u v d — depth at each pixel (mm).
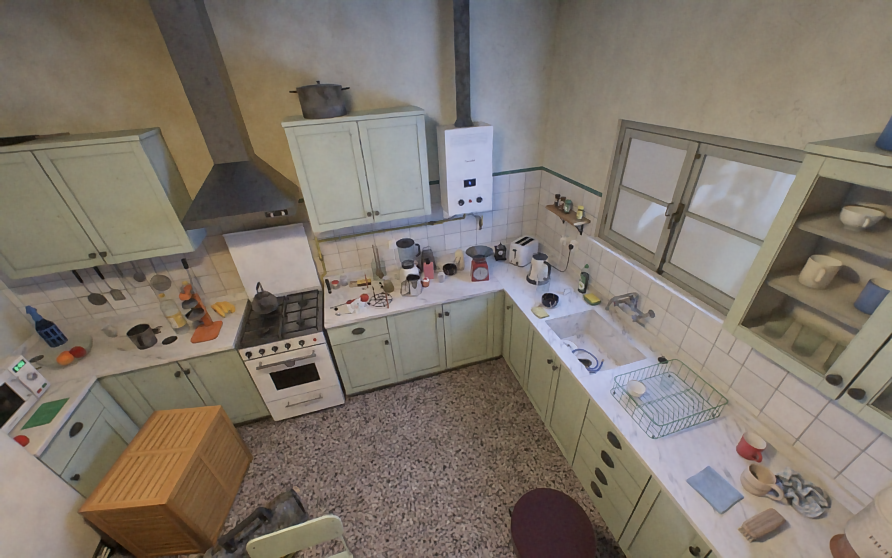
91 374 2170
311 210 2338
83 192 1941
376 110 2312
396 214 2525
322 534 1531
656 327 2121
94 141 1833
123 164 1928
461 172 2570
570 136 2564
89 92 1958
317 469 2492
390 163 2338
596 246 2513
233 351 2398
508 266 3043
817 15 1180
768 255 1190
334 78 2254
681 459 1544
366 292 2804
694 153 1703
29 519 1593
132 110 2050
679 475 1486
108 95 1987
